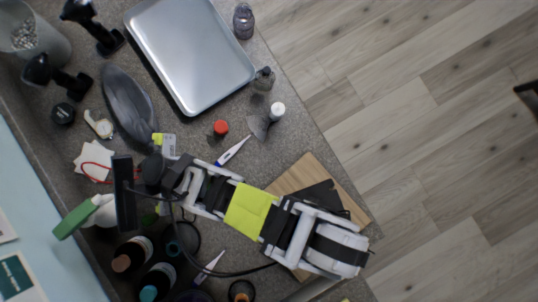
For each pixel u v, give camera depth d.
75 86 0.781
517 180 1.733
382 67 1.751
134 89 0.816
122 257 0.675
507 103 1.746
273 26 1.758
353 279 0.828
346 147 1.738
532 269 1.719
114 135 0.828
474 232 1.725
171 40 0.832
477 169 1.735
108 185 0.824
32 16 0.752
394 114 1.744
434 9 1.761
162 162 0.548
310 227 0.427
